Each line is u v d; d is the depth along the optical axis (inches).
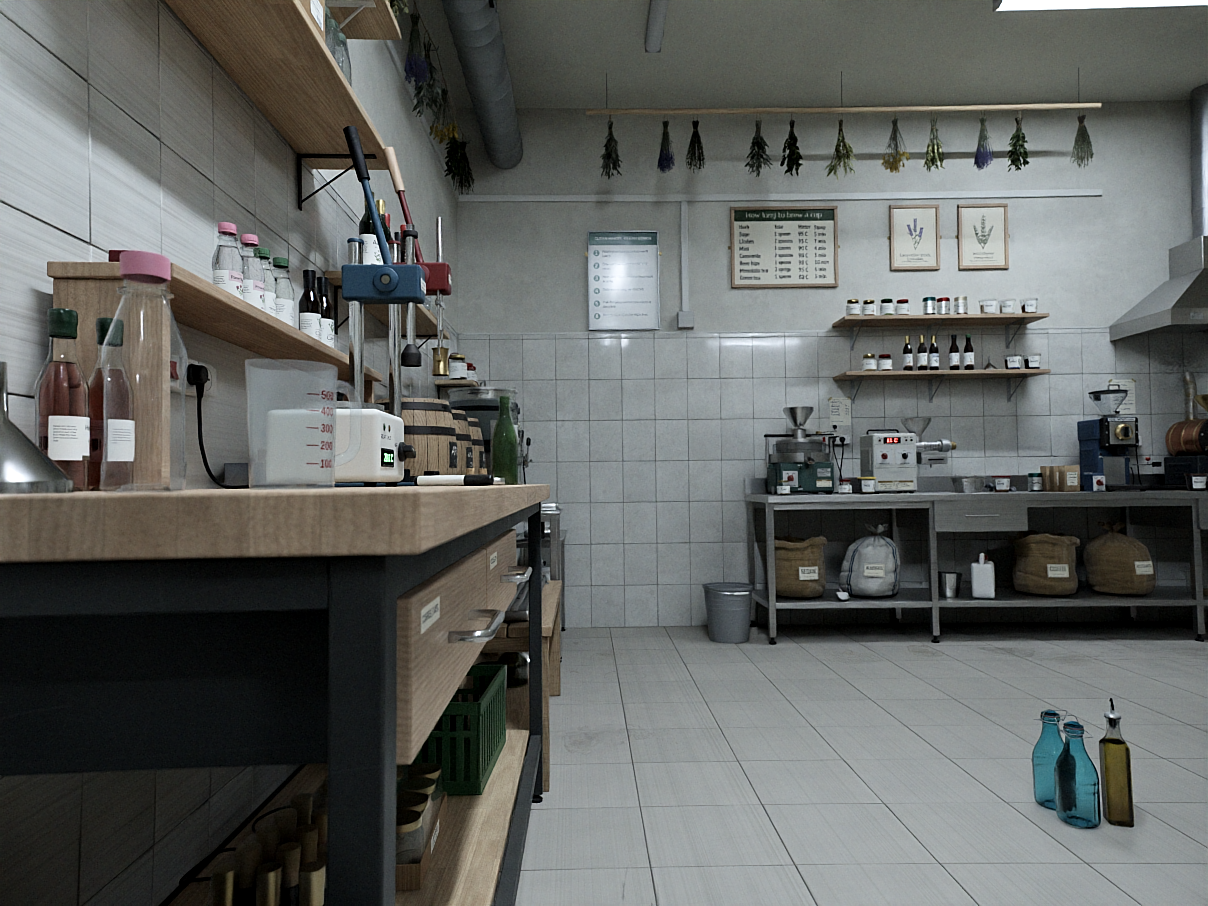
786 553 172.81
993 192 194.41
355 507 18.99
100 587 19.44
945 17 158.89
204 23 61.14
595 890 68.00
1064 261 194.82
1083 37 167.75
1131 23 163.40
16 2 43.83
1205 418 194.33
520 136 187.75
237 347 65.72
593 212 192.34
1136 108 196.53
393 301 65.98
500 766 75.42
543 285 191.42
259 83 69.92
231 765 21.72
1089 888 68.51
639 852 74.72
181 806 59.60
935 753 101.06
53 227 46.25
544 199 191.59
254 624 21.86
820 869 71.34
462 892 52.63
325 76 68.70
